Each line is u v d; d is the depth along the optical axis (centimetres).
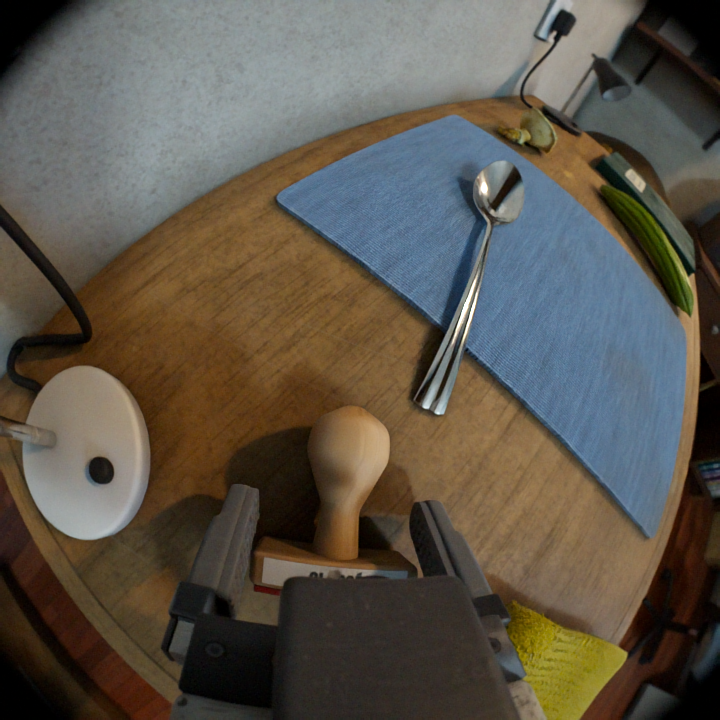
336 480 10.5
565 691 8.1
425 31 16.0
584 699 7.7
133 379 12.7
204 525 11.2
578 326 18.1
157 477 11.5
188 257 15.3
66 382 10.6
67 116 6.4
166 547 10.5
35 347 11.7
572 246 21.2
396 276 16.5
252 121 15.3
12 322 10.1
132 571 9.6
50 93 5.0
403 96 22.9
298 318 15.2
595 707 60.0
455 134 24.0
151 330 13.6
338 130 21.8
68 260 11.8
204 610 5.1
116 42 5.5
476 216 19.7
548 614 11.8
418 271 16.9
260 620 10.1
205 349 13.8
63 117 6.3
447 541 9.3
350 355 15.0
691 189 65.3
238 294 15.1
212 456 12.3
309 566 9.1
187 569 10.3
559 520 13.8
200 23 7.3
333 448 10.5
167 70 8.4
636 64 49.0
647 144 69.4
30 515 8.8
